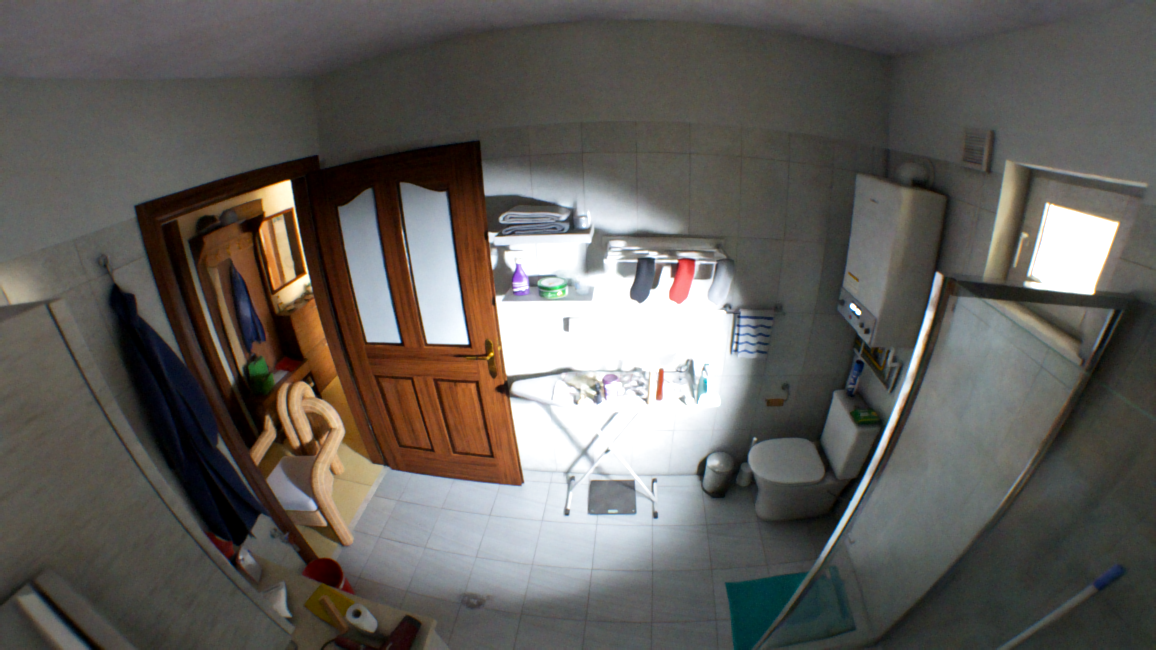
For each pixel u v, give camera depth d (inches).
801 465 80.85
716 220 76.03
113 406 10.14
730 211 74.83
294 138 67.32
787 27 53.37
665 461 104.48
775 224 74.60
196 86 40.02
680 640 64.47
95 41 18.51
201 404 46.95
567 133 71.84
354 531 89.14
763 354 83.37
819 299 80.13
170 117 36.98
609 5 52.06
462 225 75.39
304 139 70.52
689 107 66.91
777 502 83.81
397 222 76.27
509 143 73.69
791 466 81.09
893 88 55.93
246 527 51.67
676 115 67.95
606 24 61.23
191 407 44.88
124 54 23.11
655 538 88.65
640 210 77.08
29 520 6.10
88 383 9.05
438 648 39.65
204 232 86.21
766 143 67.75
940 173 48.14
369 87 69.58
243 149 54.05
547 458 108.23
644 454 104.02
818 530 82.89
